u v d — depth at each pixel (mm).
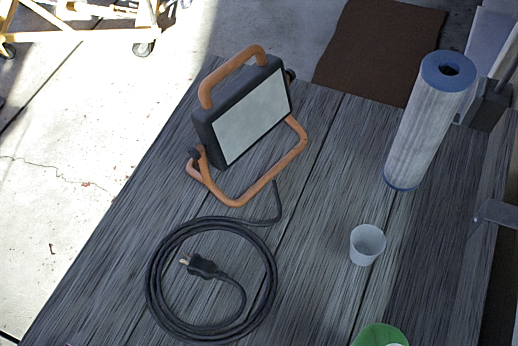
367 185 767
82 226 1708
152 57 2159
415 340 635
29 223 1722
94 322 663
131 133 1928
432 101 581
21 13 2359
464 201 745
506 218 647
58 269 1622
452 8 2263
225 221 734
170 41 2212
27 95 2061
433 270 686
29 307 1554
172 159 808
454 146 801
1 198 1783
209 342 637
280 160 785
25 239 1688
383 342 455
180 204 760
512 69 974
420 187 761
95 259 714
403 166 706
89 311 672
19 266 1633
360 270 690
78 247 1664
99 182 1806
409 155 680
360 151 803
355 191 762
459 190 756
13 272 1622
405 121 647
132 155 1869
